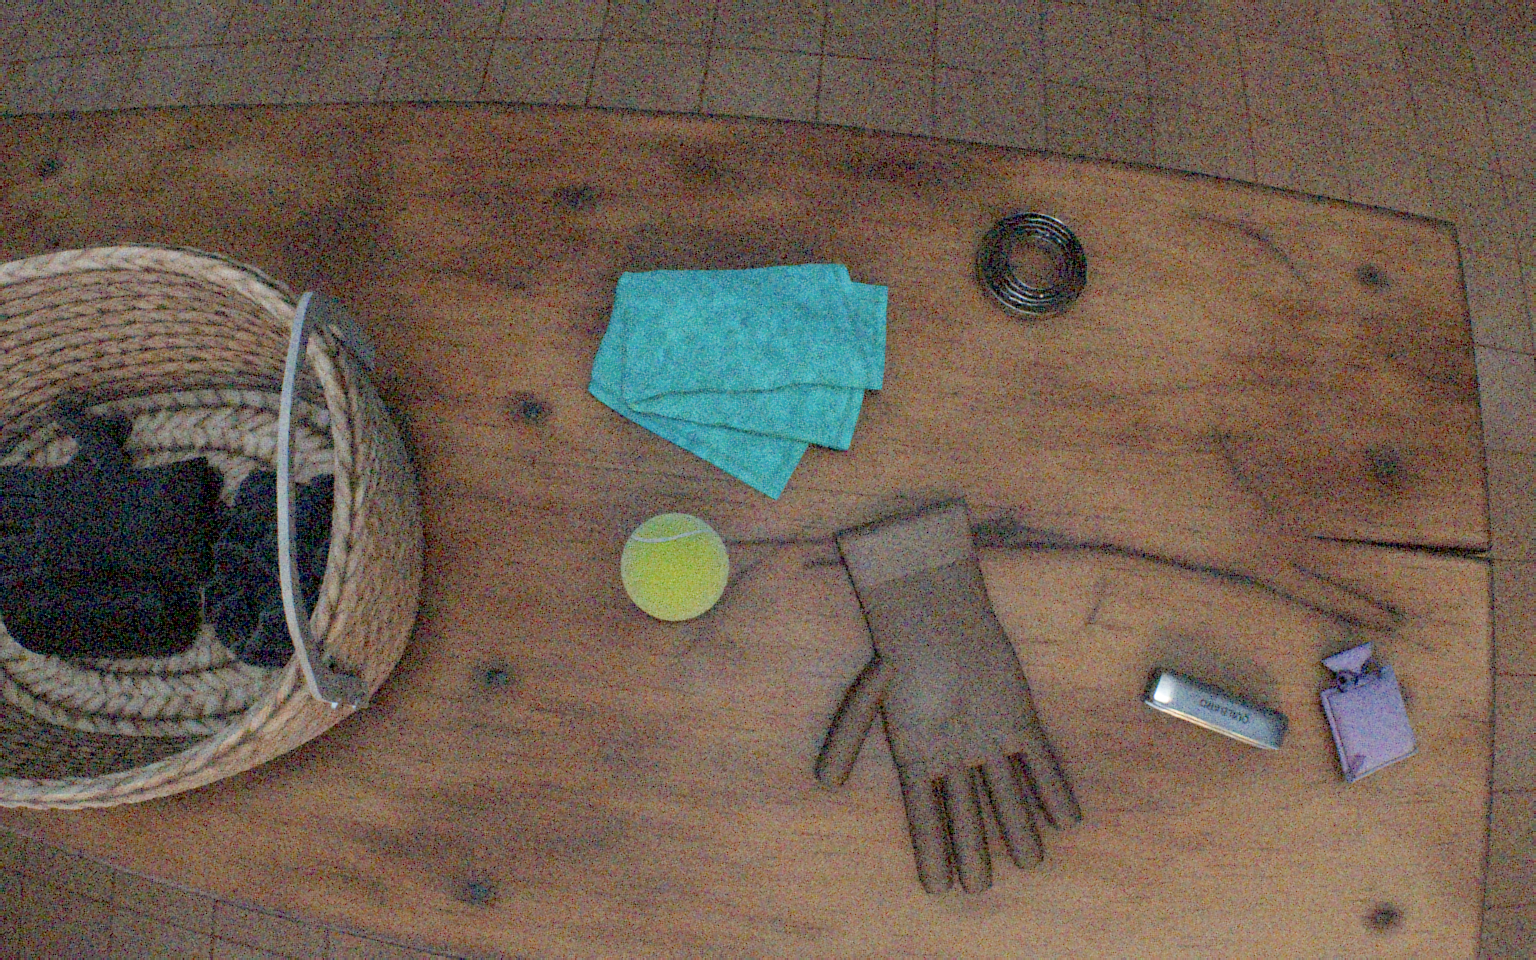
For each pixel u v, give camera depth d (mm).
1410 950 548
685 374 617
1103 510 628
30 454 627
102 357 584
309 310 388
